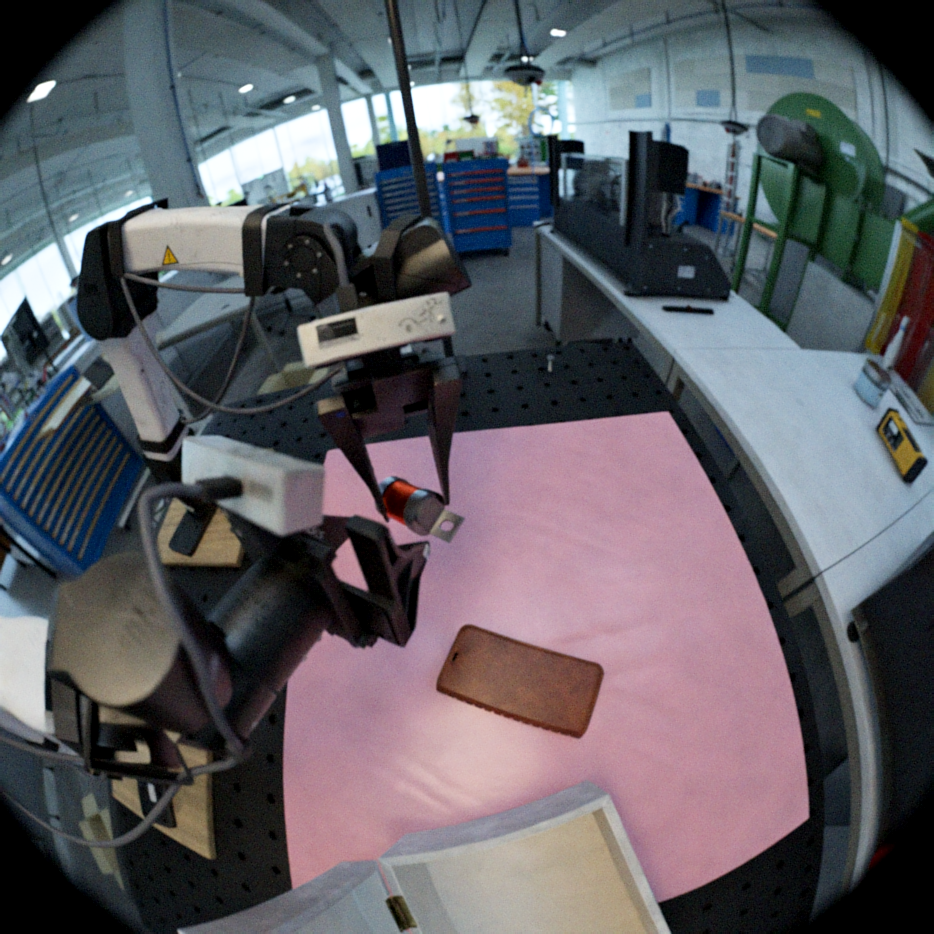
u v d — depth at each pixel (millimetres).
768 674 248
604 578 370
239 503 126
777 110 858
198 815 178
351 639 189
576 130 13319
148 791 172
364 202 2773
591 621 338
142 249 181
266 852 172
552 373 629
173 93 1268
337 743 275
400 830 210
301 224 201
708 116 5110
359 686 317
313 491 131
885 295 668
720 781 188
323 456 554
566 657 304
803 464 511
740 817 148
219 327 3080
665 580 354
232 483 119
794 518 447
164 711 64
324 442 576
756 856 99
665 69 5260
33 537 971
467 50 6791
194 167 2131
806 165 862
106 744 62
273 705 301
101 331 207
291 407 666
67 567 1248
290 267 220
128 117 3196
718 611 315
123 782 170
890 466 442
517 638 340
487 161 2720
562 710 269
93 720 65
